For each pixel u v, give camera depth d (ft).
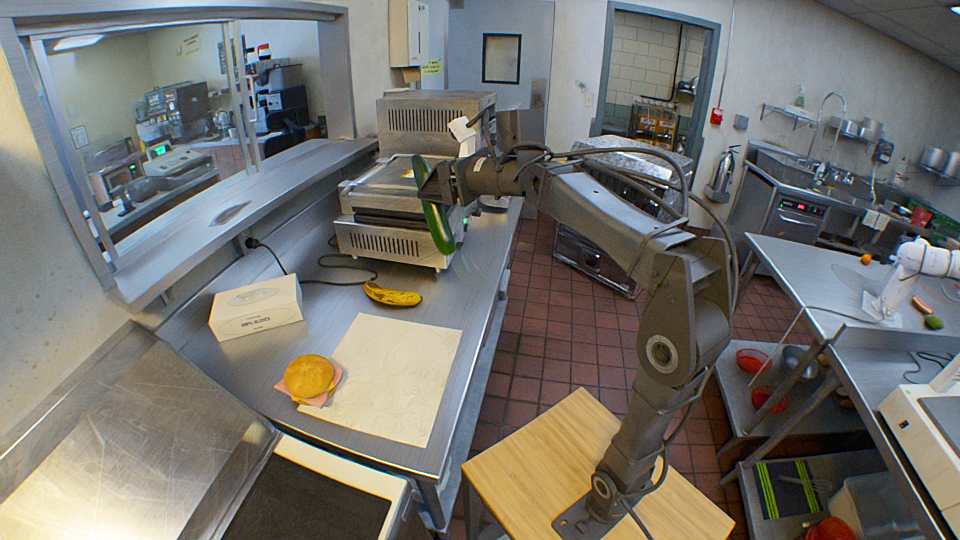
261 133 9.257
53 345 1.055
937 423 0.967
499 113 1.490
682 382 0.807
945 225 5.065
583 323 6.808
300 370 1.842
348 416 1.838
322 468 1.481
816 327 2.476
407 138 3.920
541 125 1.466
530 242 9.586
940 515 0.728
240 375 1.983
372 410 1.892
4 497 0.486
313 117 10.644
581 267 8.181
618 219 1.011
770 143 7.798
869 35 4.856
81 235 1.235
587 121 9.071
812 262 3.534
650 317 0.893
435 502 2.343
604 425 1.918
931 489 0.831
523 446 1.817
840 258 3.667
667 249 0.926
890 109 5.593
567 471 1.669
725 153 8.415
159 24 1.503
